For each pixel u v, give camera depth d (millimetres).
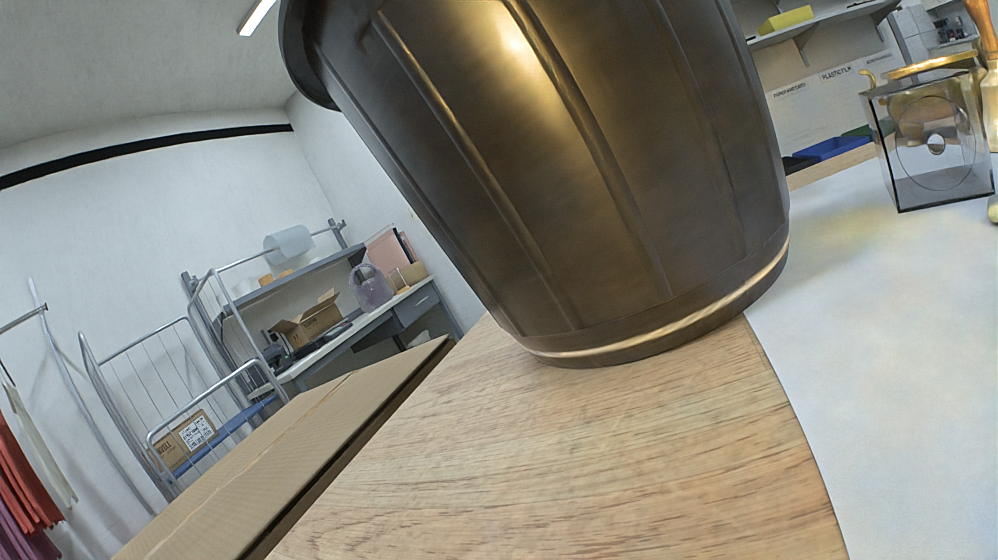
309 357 1775
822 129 1648
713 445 113
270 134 2624
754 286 169
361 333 2109
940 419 57
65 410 940
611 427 155
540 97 135
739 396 126
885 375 85
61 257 1056
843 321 120
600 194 149
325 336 1988
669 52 123
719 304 169
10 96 527
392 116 168
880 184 197
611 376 194
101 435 1084
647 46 122
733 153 142
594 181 147
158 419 1402
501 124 145
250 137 2432
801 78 1576
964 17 1429
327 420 359
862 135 1340
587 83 129
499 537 125
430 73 142
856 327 112
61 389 948
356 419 314
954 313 76
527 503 136
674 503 101
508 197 163
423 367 402
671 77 127
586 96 131
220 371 1728
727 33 132
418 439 239
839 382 98
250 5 1453
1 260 707
